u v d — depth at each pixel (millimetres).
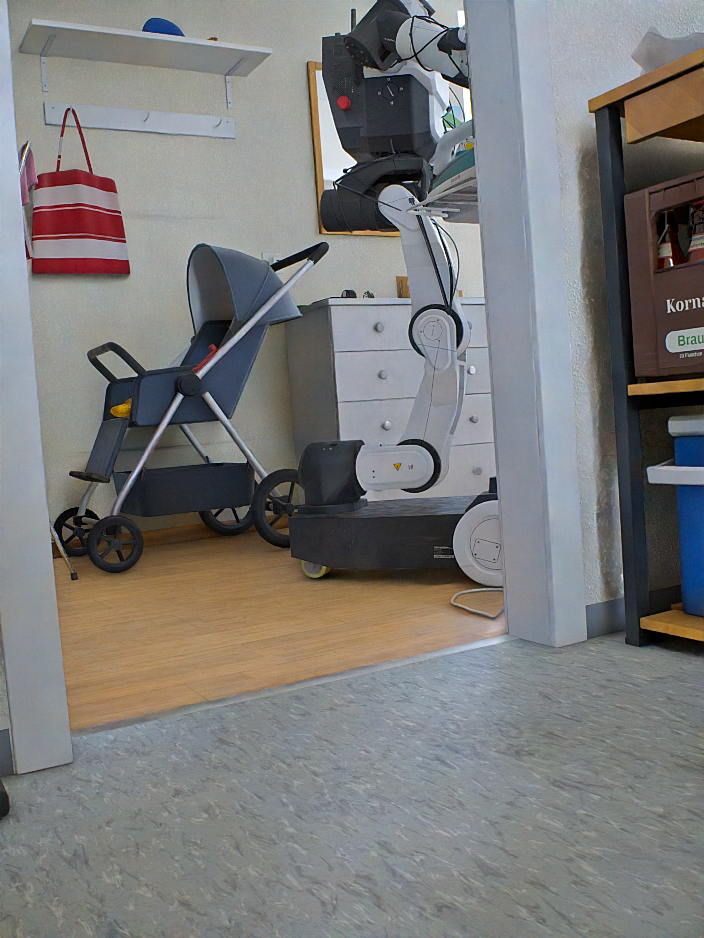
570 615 1596
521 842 883
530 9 1535
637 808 935
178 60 3366
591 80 1614
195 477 3006
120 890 842
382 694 1395
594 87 1617
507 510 1667
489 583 2155
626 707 1249
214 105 3528
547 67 1554
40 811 1037
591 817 924
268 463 3664
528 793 995
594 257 1621
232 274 3044
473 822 935
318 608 2069
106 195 3281
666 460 1716
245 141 3592
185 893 830
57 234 3195
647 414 1690
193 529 3503
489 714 1266
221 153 3545
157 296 3434
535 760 1087
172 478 2968
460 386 2469
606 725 1185
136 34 3123
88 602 2347
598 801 960
